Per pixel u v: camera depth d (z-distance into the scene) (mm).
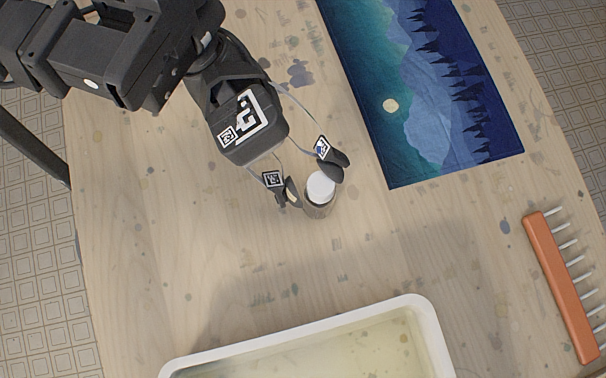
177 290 586
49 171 940
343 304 586
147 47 255
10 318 1278
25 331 1268
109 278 588
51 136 1469
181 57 328
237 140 363
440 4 736
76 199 621
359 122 665
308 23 717
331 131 659
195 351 563
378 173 641
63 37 254
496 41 717
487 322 580
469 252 609
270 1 730
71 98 670
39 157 881
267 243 608
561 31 1651
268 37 707
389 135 658
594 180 1458
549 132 668
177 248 603
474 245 612
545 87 1566
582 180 645
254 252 604
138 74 257
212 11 336
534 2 1691
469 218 624
